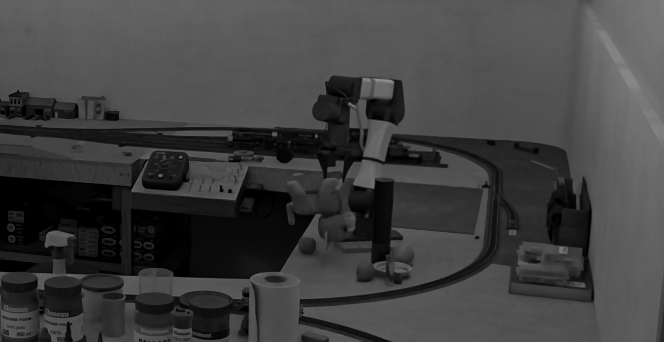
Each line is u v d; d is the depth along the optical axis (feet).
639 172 6.874
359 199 10.636
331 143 10.043
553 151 14.455
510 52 14.865
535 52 14.740
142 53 16.736
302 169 13.757
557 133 14.648
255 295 7.508
